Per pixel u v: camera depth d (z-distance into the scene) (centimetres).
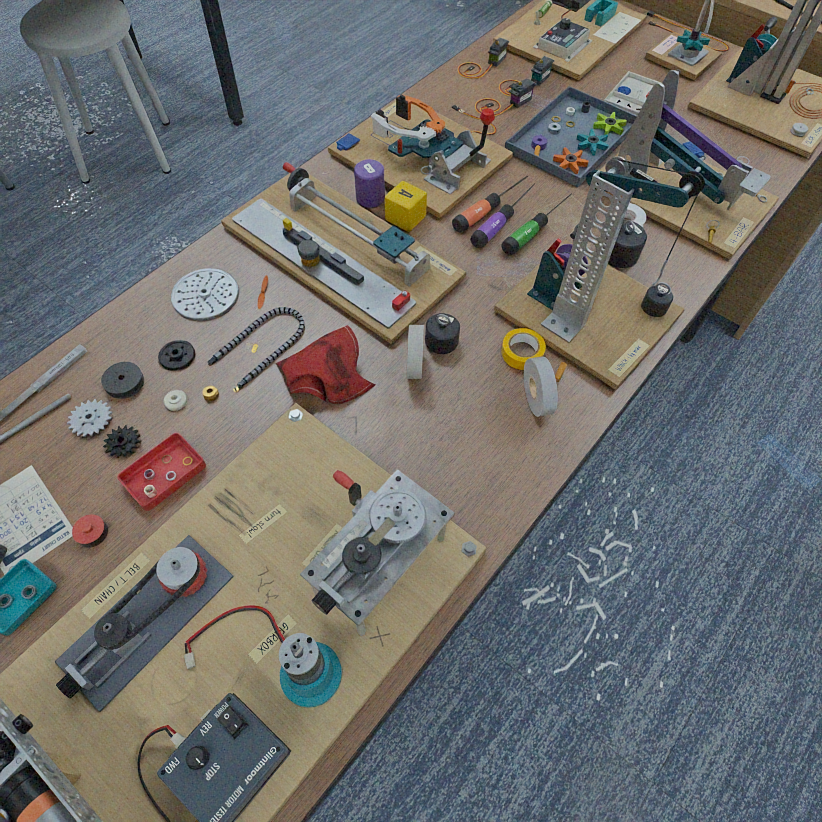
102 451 86.0
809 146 117.5
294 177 105.7
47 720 67.8
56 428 87.8
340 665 70.3
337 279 99.2
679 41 130.2
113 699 68.9
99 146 232.0
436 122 111.6
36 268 201.8
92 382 91.6
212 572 75.6
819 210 151.5
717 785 131.8
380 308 96.4
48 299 195.4
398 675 72.1
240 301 99.5
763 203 109.7
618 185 76.6
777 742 136.0
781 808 129.9
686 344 189.3
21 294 196.3
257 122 239.9
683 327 97.8
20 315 192.2
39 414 88.0
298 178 106.3
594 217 80.4
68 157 228.7
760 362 186.2
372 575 68.0
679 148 108.4
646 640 146.3
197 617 73.4
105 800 64.2
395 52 264.0
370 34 270.6
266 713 68.4
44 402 89.8
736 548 157.6
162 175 224.4
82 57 259.9
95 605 73.9
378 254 102.7
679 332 97.3
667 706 139.3
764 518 161.7
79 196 218.6
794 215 155.9
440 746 134.9
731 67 129.9
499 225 106.0
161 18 275.1
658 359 94.7
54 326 190.2
